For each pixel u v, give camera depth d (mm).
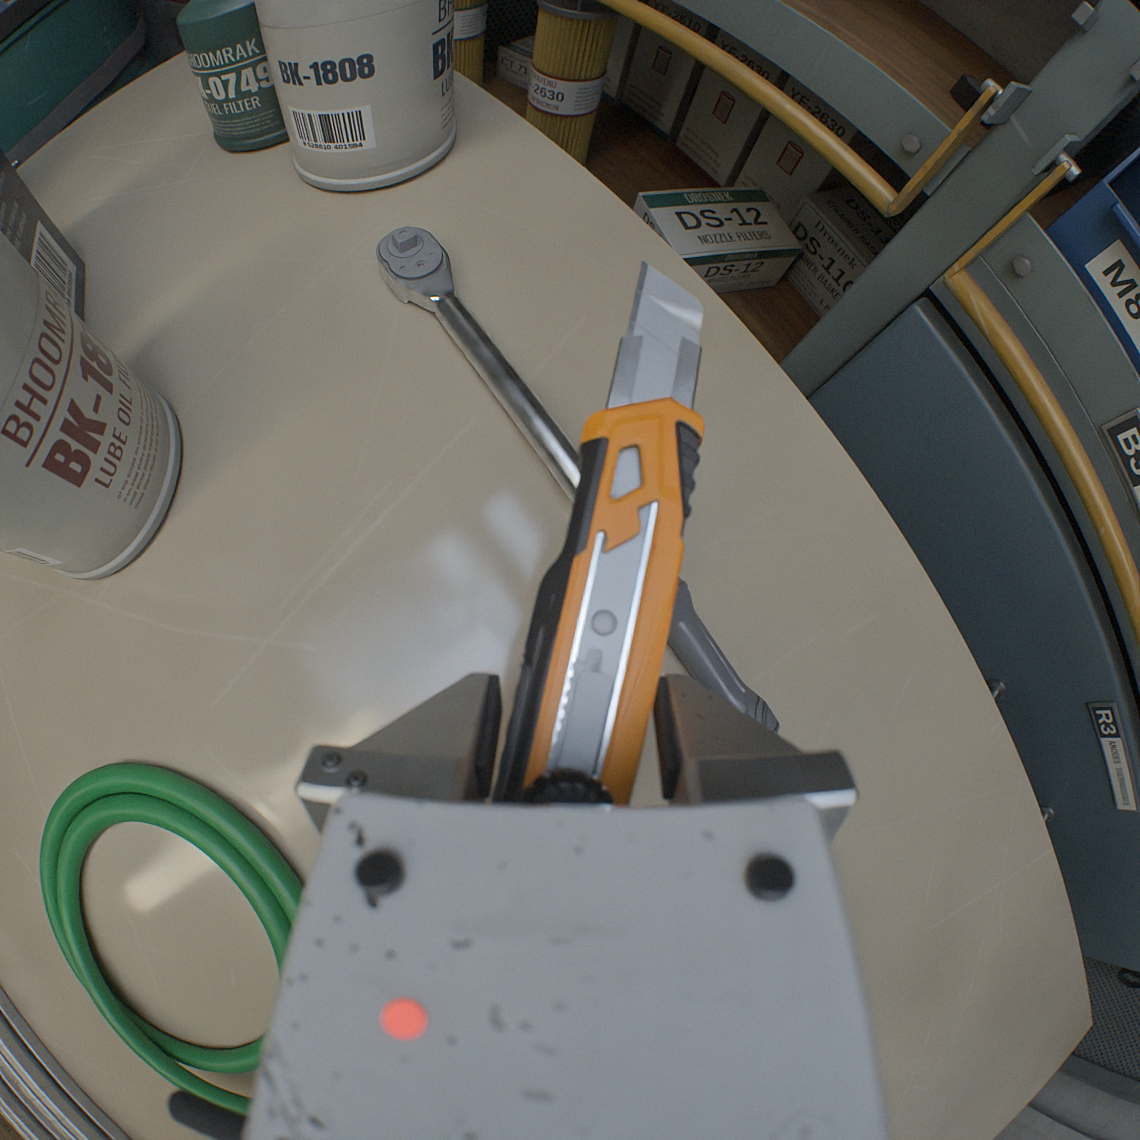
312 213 277
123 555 220
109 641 223
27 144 310
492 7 537
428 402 264
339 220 277
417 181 288
